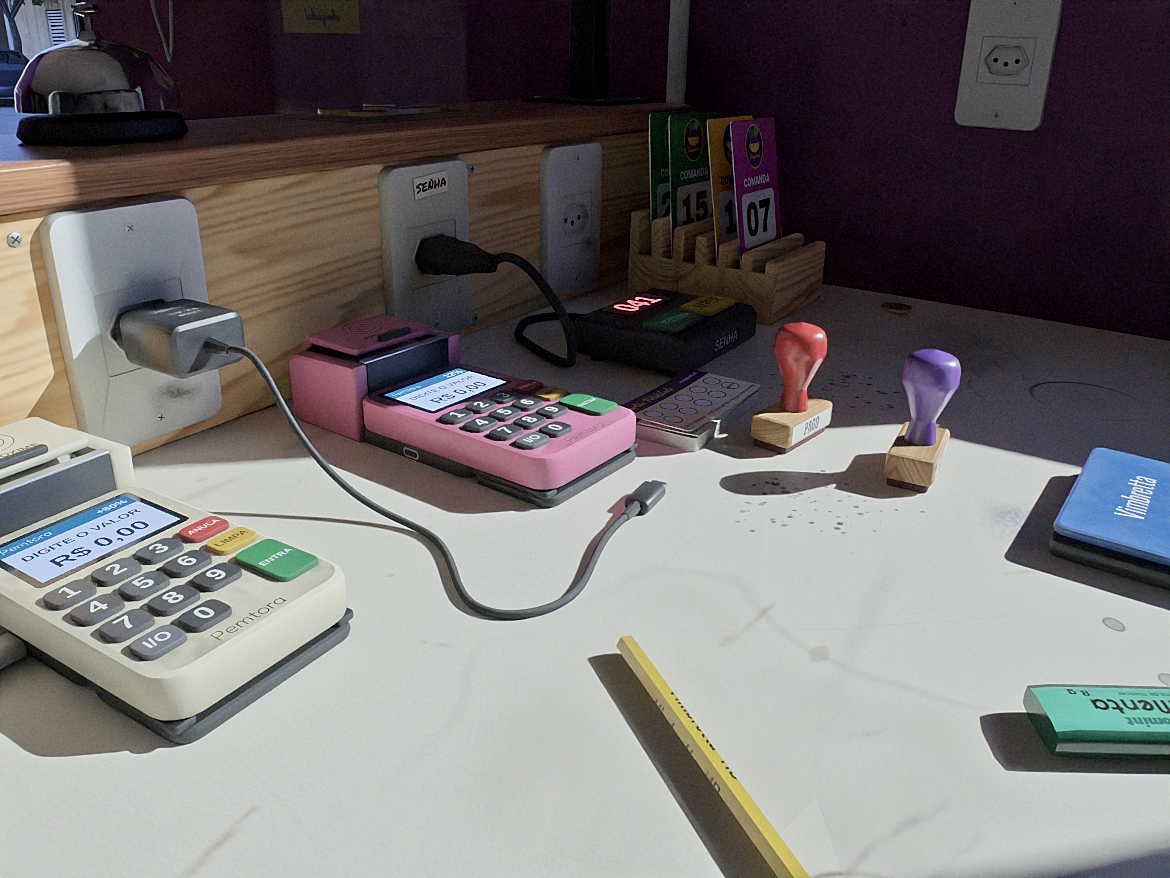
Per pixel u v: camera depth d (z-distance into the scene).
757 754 0.277
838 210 0.938
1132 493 0.415
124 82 0.445
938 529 0.412
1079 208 0.816
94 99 0.437
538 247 0.716
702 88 0.975
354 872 0.233
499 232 0.671
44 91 0.434
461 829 0.248
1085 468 0.440
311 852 0.239
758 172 0.736
